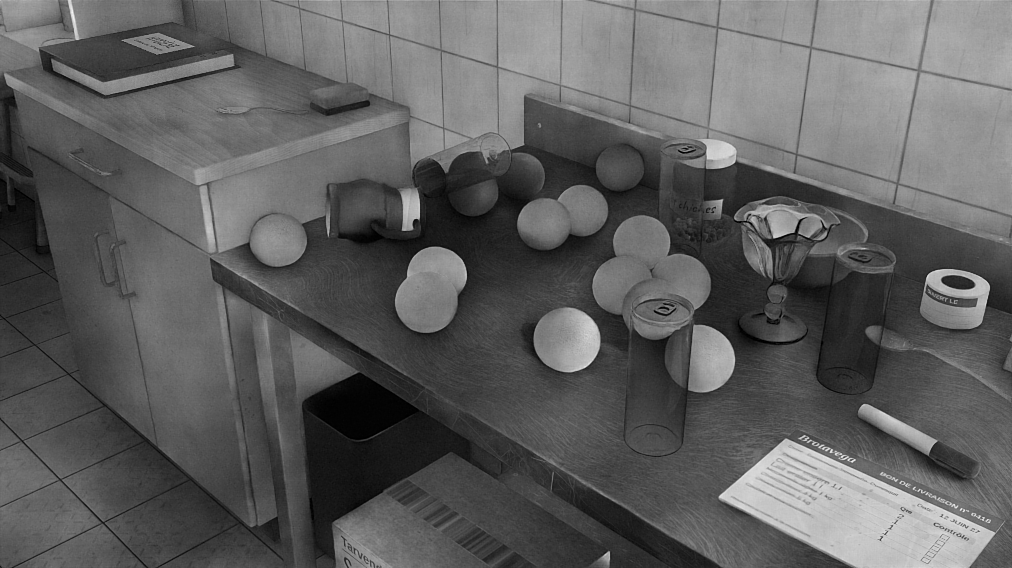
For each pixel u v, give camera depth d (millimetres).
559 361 1177
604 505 1030
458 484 1771
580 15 1709
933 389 1183
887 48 1358
